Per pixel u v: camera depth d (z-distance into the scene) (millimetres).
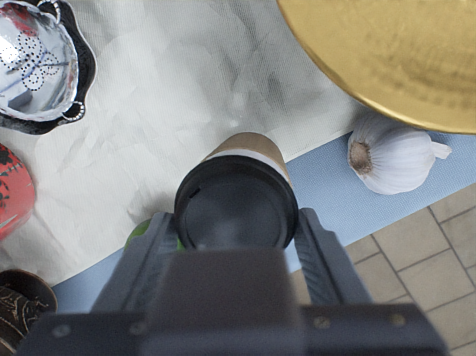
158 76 280
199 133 292
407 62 178
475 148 275
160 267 176
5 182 287
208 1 259
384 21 173
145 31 270
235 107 282
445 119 185
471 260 1315
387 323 106
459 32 171
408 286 1377
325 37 178
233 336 72
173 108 288
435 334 101
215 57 271
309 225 192
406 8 170
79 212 329
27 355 98
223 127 288
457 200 1246
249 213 192
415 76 179
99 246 338
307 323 106
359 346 98
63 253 345
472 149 276
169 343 72
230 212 193
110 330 106
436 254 1321
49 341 102
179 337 72
